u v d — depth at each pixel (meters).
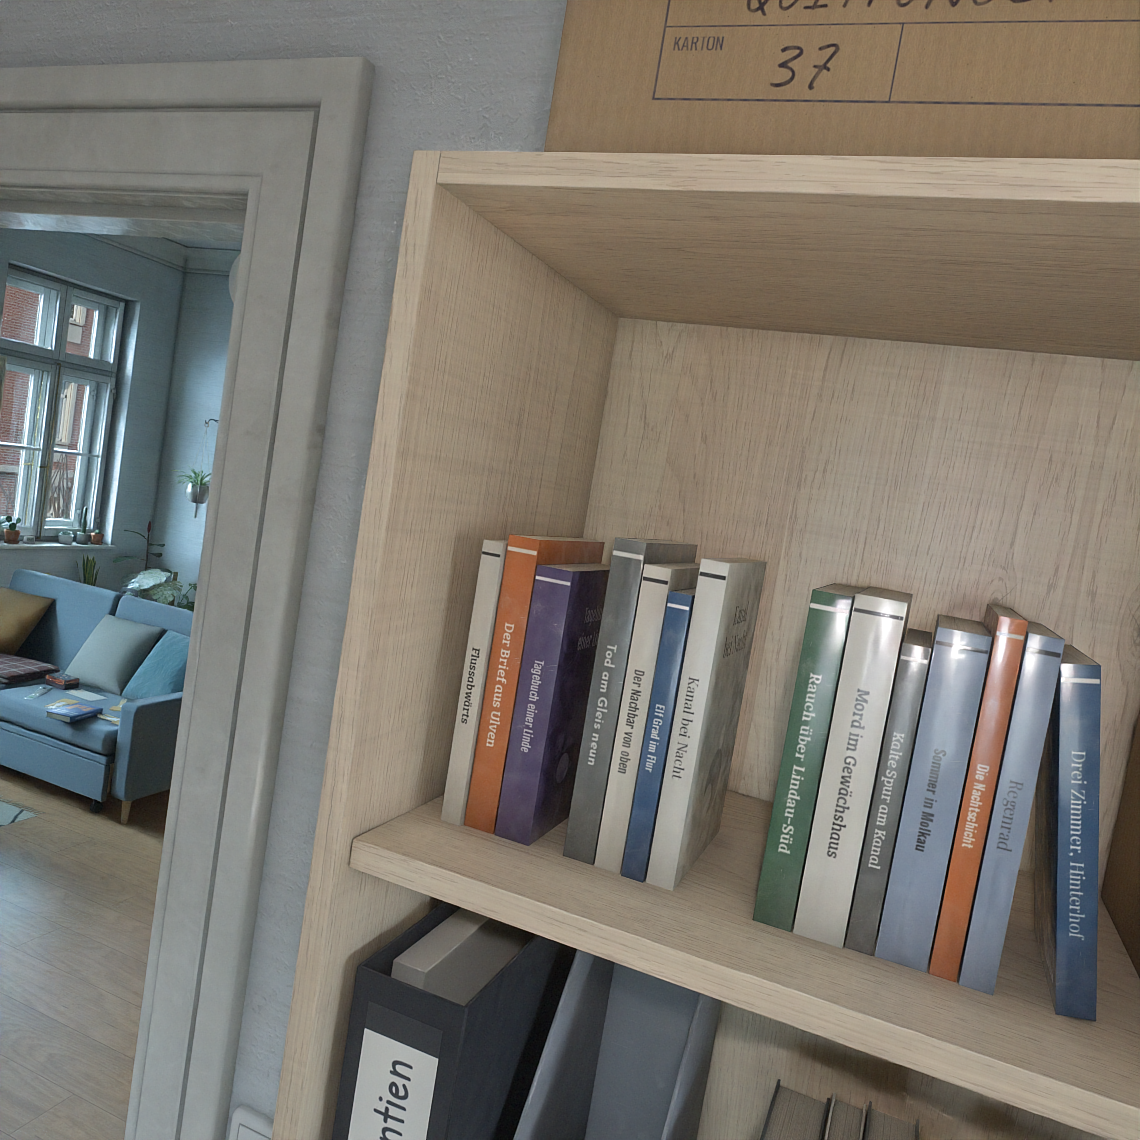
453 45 0.881
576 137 0.492
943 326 0.641
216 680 0.978
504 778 0.580
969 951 0.480
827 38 0.449
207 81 0.961
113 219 1.113
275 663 0.937
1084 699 0.461
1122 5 0.408
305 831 0.954
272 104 0.939
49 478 6.883
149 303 7.290
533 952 0.622
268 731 0.944
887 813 0.495
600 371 0.778
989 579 0.687
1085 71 0.413
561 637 0.565
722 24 0.466
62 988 2.973
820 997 0.446
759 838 0.657
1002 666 0.474
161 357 7.490
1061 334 0.612
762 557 0.750
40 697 4.544
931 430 0.702
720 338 0.762
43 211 1.147
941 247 0.476
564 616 0.564
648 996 0.761
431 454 0.551
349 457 0.929
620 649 0.553
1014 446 0.680
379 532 0.521
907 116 0.438
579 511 0.790
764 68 0.459
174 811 1.003
